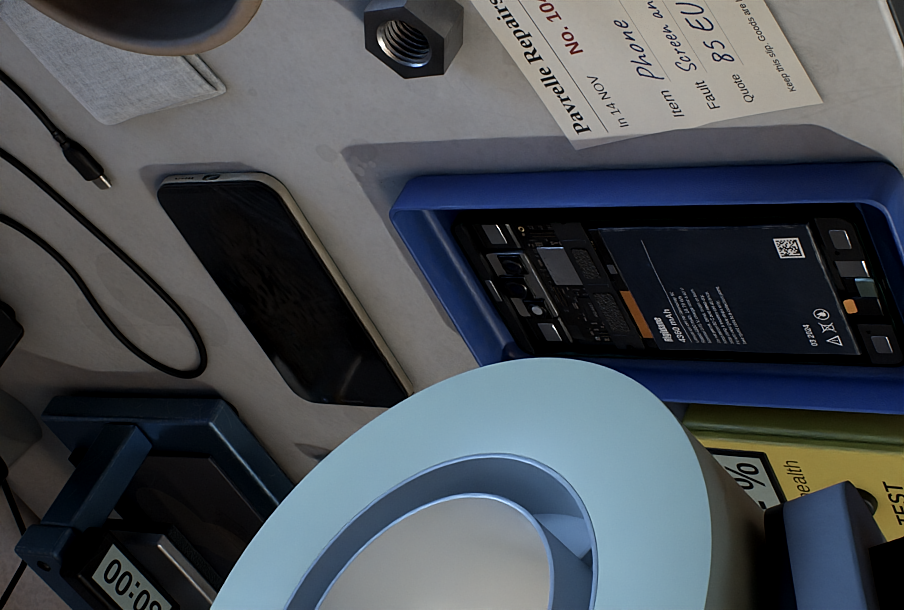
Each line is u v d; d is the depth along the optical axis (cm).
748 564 13.4
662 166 61.6
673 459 13.7
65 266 84.2
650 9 56.1
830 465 66.5
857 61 54.2
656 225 62.6
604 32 57.7
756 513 14.3
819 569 12.9
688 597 12.8
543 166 64.3
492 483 15.5
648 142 60.9
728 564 13.1
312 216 72.9
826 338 63.2
